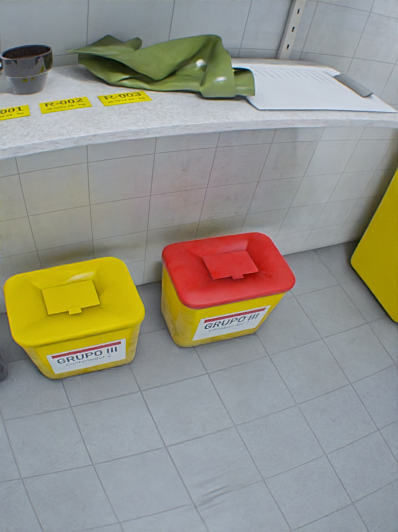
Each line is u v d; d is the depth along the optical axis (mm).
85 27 595
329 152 1127
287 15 686
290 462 1048
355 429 1130
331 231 1540
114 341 1016
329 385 1226
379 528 905
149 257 1284
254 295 1042
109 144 860
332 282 1509
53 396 1104
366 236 1406
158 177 1001
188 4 613
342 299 1461
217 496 964
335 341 1338
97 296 976
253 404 1163
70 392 1120
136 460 1012
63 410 1080
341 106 632
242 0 631
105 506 909
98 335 955
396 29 771
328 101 637
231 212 1227
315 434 1112
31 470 945
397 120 649
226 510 937
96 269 1032
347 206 1421
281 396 1188
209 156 995
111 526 871
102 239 1132
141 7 593
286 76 691
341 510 948
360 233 1643
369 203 1456
